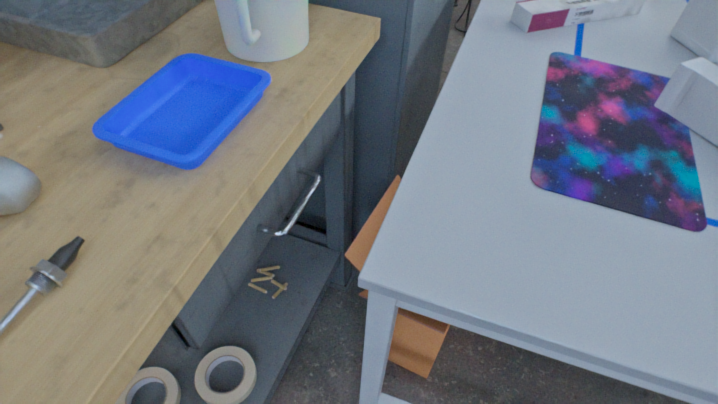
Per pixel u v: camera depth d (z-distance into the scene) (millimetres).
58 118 521
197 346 530
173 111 531
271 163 495
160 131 506
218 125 477
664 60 809
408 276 481
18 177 401
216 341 961
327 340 1161
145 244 408
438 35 1051
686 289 483
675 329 450
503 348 1165
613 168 602
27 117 520
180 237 415
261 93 545
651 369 421
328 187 955
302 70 605
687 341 442
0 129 500
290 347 961
